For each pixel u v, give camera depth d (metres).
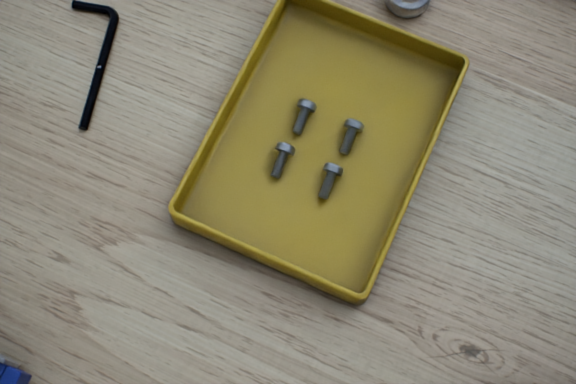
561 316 0.482
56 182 0.509
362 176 0.506
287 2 0.541
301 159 0.510
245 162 0.510
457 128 0.519
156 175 0.510
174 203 0.484
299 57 0.532
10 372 0.451
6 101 0.527
